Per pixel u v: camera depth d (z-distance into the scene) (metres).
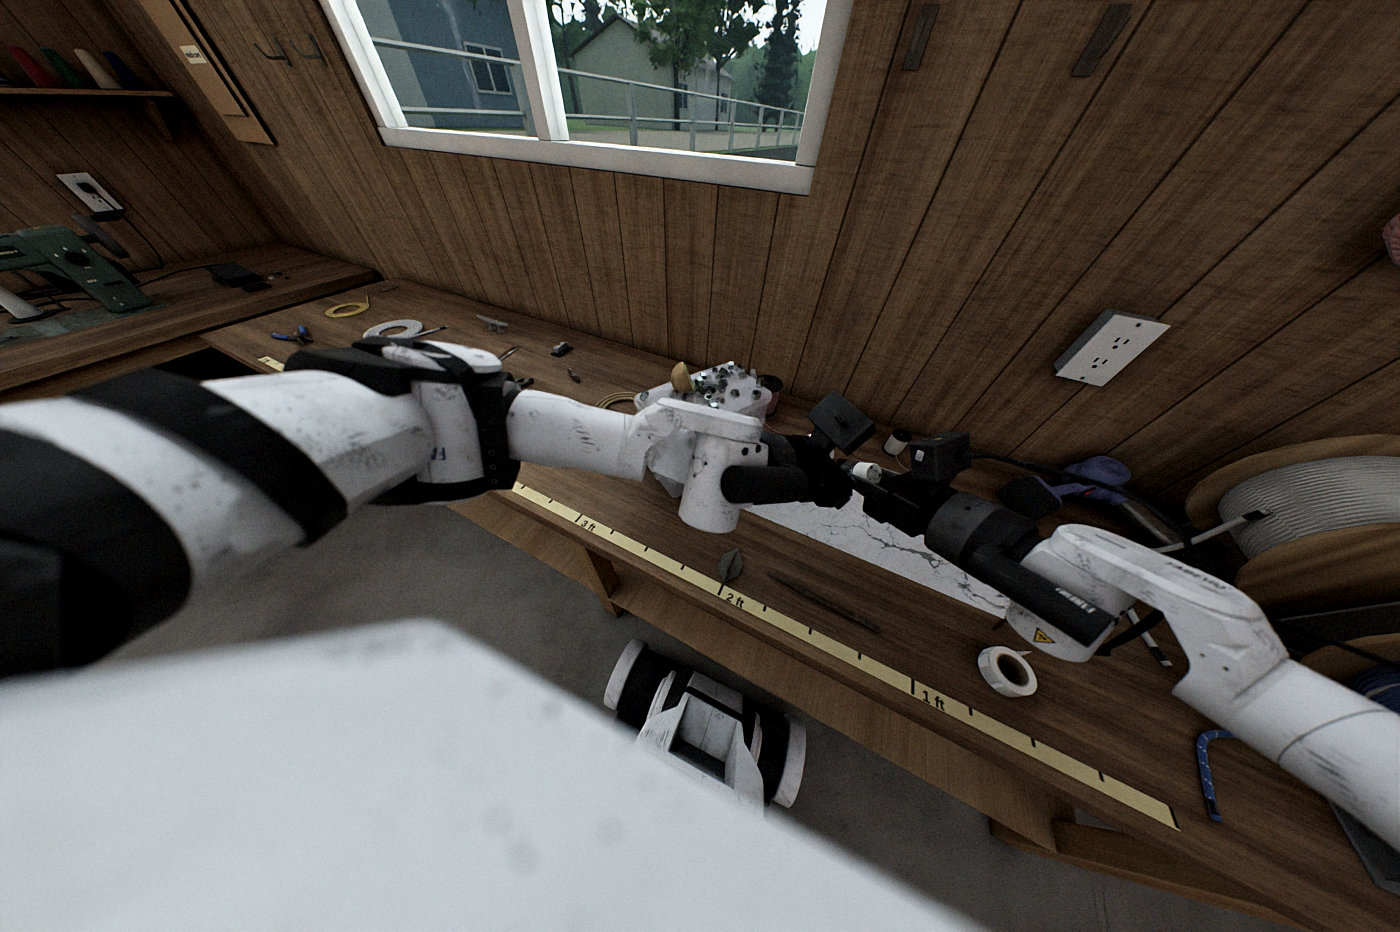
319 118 1.051
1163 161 0.438
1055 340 0.613
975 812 0.922
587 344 1.081
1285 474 0.503
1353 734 0.179
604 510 0.637
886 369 0.787
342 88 0.938
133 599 0.104
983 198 0.536
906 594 0.550
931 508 0.399
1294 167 0.397
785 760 0.841
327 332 1.065
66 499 0.093
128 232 1.340
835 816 0.906
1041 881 0.838
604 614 1.243
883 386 0.817
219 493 0.124
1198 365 0.549
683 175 0.716
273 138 1.213
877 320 0.726
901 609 0.532
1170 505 0.703
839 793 0.938
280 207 1.508
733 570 0.562
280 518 0.147
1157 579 0.244
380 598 1.244
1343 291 0.438
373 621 1.188
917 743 0.855
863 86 0.515
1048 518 0.673
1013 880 0.838
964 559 0.358
